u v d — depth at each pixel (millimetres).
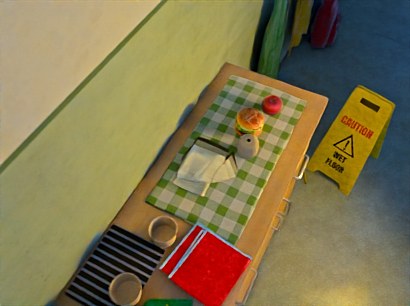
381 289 2002
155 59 1136
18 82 706
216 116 1536
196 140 1452
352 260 2089
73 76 837
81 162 992
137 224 1277
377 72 2903
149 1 991
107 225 1271
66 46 783
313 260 2089
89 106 931
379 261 2086
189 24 1250
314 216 2236
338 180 2302
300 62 2964
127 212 1302
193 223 1278
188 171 1369
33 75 733
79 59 833
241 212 1298
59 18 737
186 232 1261
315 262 2083
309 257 2098
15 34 661
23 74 710
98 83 928
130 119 1138
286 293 1991
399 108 2701
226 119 1527
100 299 1139
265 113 1517
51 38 738
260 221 1283
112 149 1110
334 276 2040
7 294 922
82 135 951
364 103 2074
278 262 2083
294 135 1486
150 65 1123
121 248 1227
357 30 3180
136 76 1075
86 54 848
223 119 1527
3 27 634
